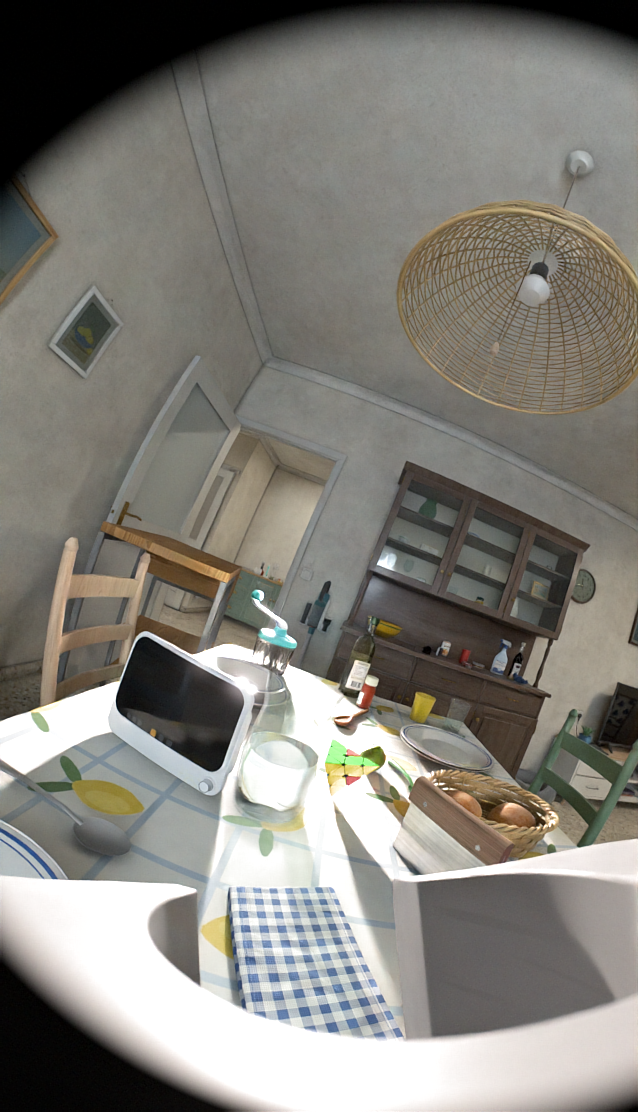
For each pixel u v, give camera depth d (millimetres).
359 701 1012
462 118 649
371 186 994
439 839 361
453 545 2389
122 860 195
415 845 379
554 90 479
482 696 2262
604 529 3080
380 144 796
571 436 2349
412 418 2775
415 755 783
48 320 715
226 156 848
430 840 368
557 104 521
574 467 2725
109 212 663
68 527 1265
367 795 522
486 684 2274
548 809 529
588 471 2693
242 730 382
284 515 5477
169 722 367
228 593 1591
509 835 431
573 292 1259
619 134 547
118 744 345
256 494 5148
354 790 524
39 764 227
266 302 1876
